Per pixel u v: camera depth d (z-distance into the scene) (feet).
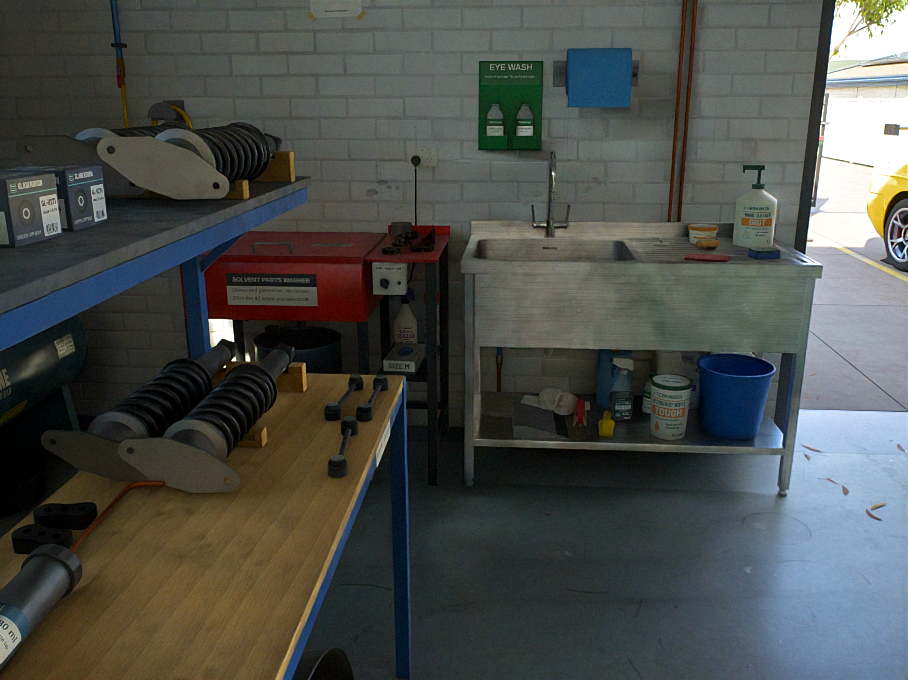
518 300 9.680
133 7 10.998
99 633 3.125
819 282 21.893
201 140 3.953
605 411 10.441
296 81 11.101
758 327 9.544
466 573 8.555
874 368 14.962
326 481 4.360
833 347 16.219
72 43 11.196
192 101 11.288
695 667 7.138
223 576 3.496
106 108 11.412
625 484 10.513
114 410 4.399
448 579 8.450
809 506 9.938
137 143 3.788
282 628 3.153
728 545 9.078
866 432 12.123
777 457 11.290
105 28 11.106
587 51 10.203
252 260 9.783
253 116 11.283
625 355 11.038
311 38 10.929
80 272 2.702
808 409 13.019
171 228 3.414
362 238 10.919
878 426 12.342
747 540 9.180
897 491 10.310
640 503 10.021
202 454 4.060
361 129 11.215
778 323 9.512
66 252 2.887
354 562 8.762
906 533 9.319
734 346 9.631
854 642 7.460
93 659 2.981
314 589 3.411
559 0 10.555
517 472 10.856
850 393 13.705
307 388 5.754
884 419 12.609
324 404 5.453
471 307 9.805
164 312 12.215
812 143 10.794
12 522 9.601
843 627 7.671
